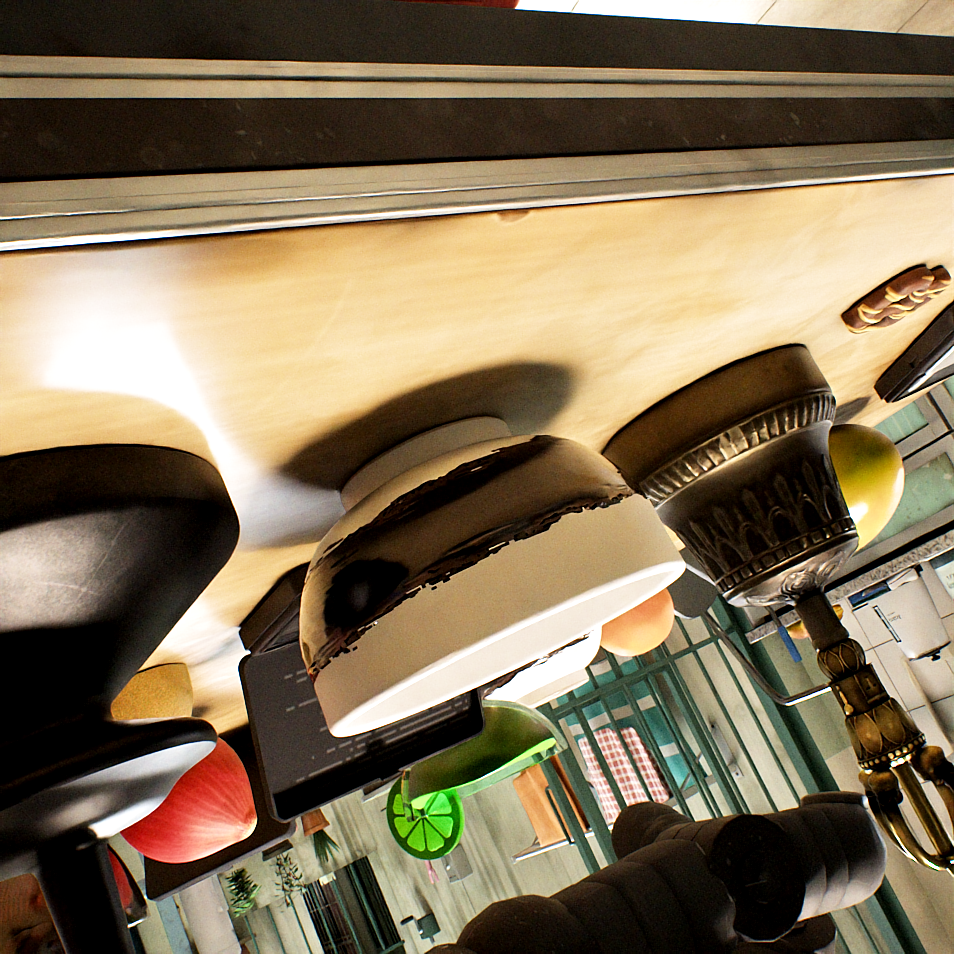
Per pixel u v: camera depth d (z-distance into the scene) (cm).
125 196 17.7
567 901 11.9
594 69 26.0
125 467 24.1
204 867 71.5
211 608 41.4
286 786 48.3
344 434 30.3
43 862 24.7
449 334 27.1
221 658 50.6
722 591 44.6
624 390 39.0
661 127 26.1
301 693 48.9
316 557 32.4
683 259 29.5
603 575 29.3
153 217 17.8
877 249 36.9
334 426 29.4
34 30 24.2
